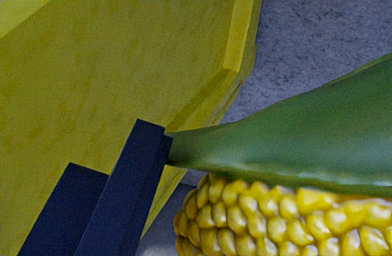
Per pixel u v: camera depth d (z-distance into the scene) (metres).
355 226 0.072
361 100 0.078
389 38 1.003
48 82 0.499
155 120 0.828
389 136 0.069
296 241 0.078
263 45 1.143
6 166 0.486
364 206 0.071
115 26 0.579
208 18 0.869
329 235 0.075
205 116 0.977
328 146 0.076
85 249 0.067
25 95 0.471
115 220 0.073
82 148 0.625
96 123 0.634
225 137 0.092
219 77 1.045
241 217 0.086
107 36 0.572
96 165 0.683
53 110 0.528
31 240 0.075
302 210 0.078
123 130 0.722
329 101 0.084
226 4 0.931
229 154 0.088
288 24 1.073
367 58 1.061
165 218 1.614
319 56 1.107
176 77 0.839
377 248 0.070
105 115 0.649
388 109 0.072
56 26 0.473
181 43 0.798
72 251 0.076
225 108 1.084
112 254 0.068
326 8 1.007
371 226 0.070
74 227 0.080
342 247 0.074
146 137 0.090
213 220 0.091
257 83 1.240
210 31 0.908
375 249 0.070
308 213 0.077
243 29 1.001
